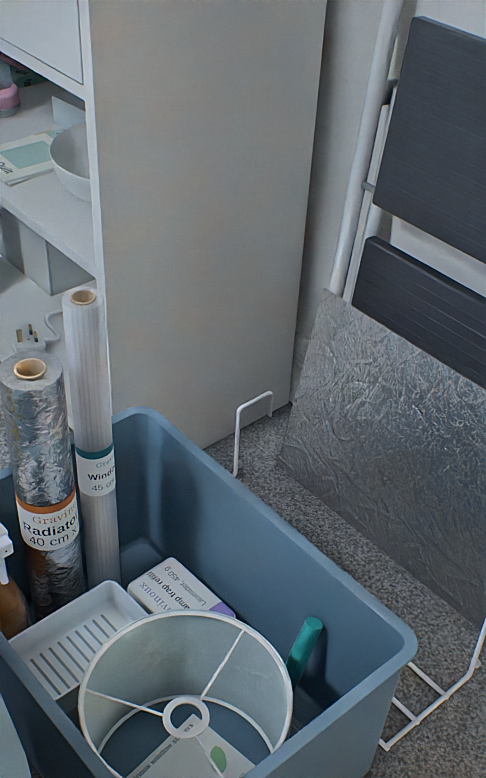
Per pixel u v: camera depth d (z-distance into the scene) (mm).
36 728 955
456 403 1164
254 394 1478
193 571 1239
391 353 1222
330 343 1298
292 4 1117
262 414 1521
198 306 1283
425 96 1067
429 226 1119
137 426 1186
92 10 947
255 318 1380
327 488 1370
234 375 1418
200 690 1112
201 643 1054
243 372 1429
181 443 1134
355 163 1175
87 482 1094
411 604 1250
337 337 1285
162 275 1207
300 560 1027
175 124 1093
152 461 1210
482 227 1064
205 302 1289
